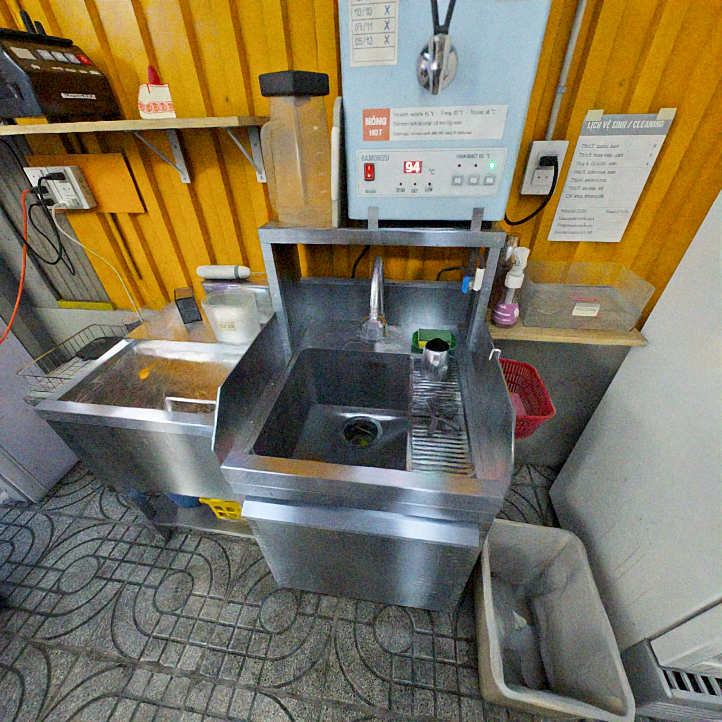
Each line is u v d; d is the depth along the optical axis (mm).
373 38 560
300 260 1108
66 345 1521
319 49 780
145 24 811
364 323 813
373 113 623
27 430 1405
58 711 931
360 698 942
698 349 709
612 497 960
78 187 1022
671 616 730
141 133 962
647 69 722
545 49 726
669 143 793
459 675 976
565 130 811
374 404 1157
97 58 849
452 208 703
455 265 1045
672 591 733
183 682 977
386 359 1031
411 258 1052
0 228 1196
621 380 955
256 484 701
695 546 685
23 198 980
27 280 1324
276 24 763
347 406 1180
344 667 997
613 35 699
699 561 673
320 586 1024
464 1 519
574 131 805
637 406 883
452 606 982
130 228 1124
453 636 1051
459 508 648
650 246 953
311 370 1101
